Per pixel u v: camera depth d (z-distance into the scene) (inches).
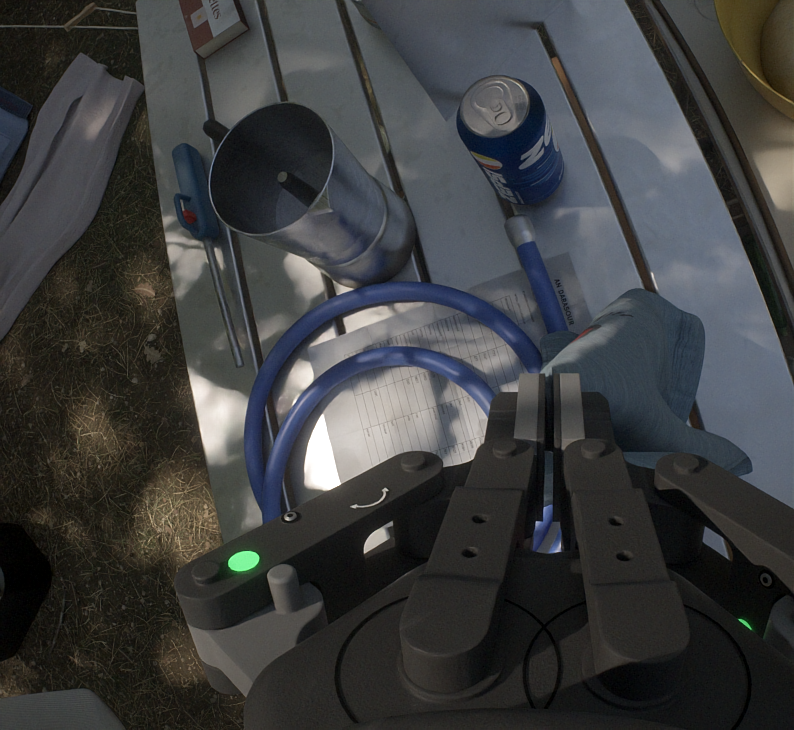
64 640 66.51
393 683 3.57
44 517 68.73
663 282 19.90
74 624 66.14
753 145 22.84
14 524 69.26
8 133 75.91
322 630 4.05
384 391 22.82
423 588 3.78
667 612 3.35
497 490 4.77
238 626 4.43
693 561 5.16
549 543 20.26
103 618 64.69
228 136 18.49
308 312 23.63
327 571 4.88
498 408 6.70
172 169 27.55
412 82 23.86
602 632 3.30
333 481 23.12
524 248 20.89
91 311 69.74
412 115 23.69
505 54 22.37
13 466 71.99
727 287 19.15
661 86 20.50
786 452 17.99
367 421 22.91
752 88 23.01
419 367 22.09
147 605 62.72
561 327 20.32
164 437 64.05
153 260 67.25
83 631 65.57
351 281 22.69
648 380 11.05
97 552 65.59
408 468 5.44
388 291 22.50
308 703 3.48
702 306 19.38
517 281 21.59
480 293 22.00
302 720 3.38
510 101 17.42
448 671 3.35
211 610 4.32
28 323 73.25
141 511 64.13
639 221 20.36
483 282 22.00
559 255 21.18
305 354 24.09
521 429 5.96
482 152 18.03
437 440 21.95
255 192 20.32
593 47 21.49
